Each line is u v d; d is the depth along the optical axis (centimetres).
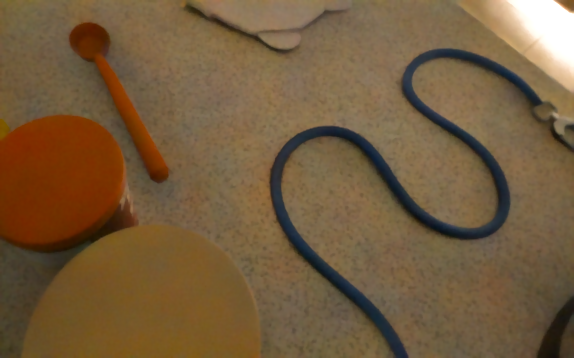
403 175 42.8
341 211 40.3
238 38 49.3
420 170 43.3
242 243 37.9
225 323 22.3
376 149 43.1
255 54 48.4
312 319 35.4
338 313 35.9
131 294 22.6
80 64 45.4
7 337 32.7
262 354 33.8
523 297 38.1
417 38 52.1
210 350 21.7
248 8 49.6
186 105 44.3
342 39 50.8
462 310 37.0
